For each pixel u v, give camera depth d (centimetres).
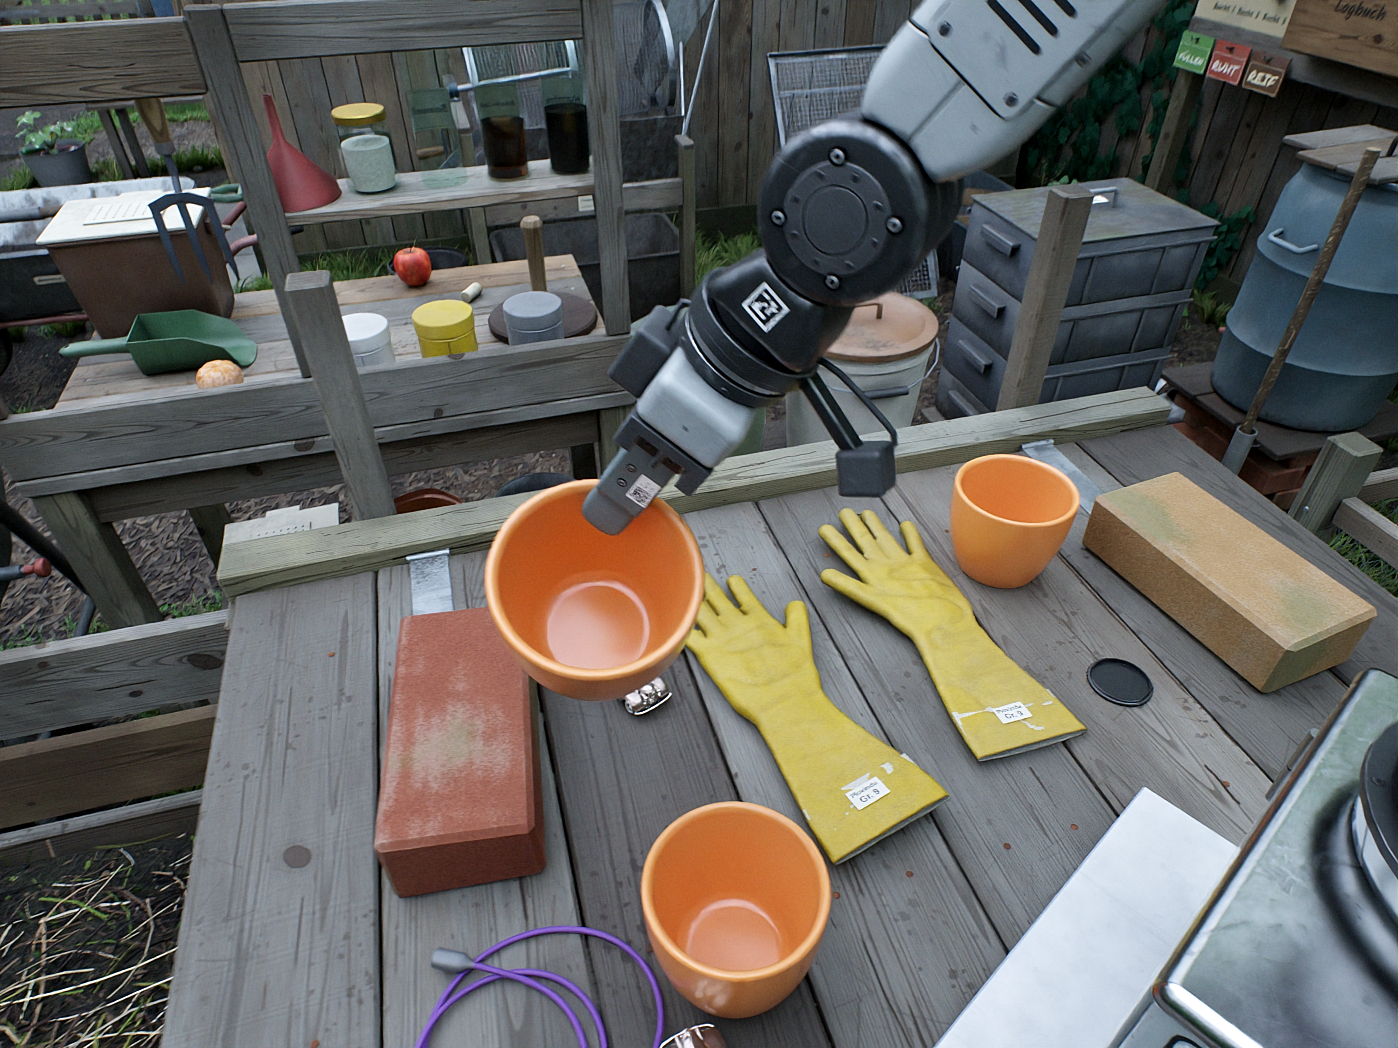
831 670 82.8
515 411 140.5
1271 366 203.3
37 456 124.2
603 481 48.5
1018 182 451.2
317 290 81.6
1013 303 188.8
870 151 33.0
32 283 279.5
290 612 89.7
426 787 65.2
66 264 145.3
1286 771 54.0
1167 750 75.6
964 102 31.3
